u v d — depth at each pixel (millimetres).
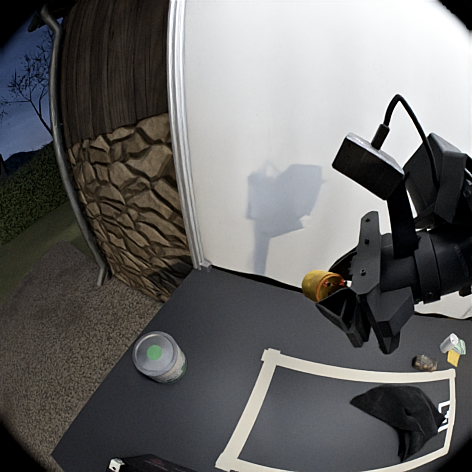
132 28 309
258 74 290
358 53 184
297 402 279
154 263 1062
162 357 303
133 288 1511
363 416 214
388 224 346
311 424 230
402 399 192
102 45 370
